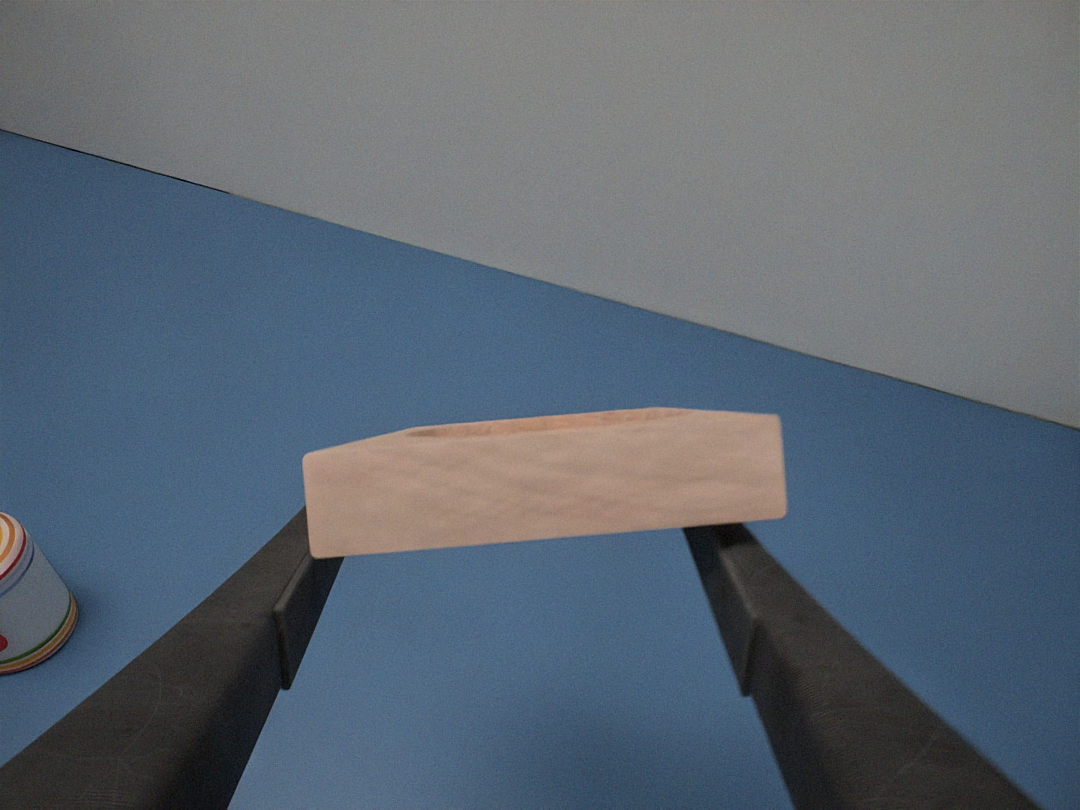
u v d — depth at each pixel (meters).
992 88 0.442
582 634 0.411
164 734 0.069
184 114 0.673
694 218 0.565
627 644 0.409
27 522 0.434
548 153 0.572
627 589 0.434
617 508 0.104
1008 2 0.413
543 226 0.617
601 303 0.637
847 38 0.452
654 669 0.399
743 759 0.369
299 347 0.564
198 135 0.684
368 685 0.381
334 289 0.620
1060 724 0.395
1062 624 0.441
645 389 0.561
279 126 0.645
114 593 0.406
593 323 0.615
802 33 0.458
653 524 0.104
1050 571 0.468
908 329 0.563
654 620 0.421
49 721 0.355
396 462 0.103
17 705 0.360
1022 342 0.539
